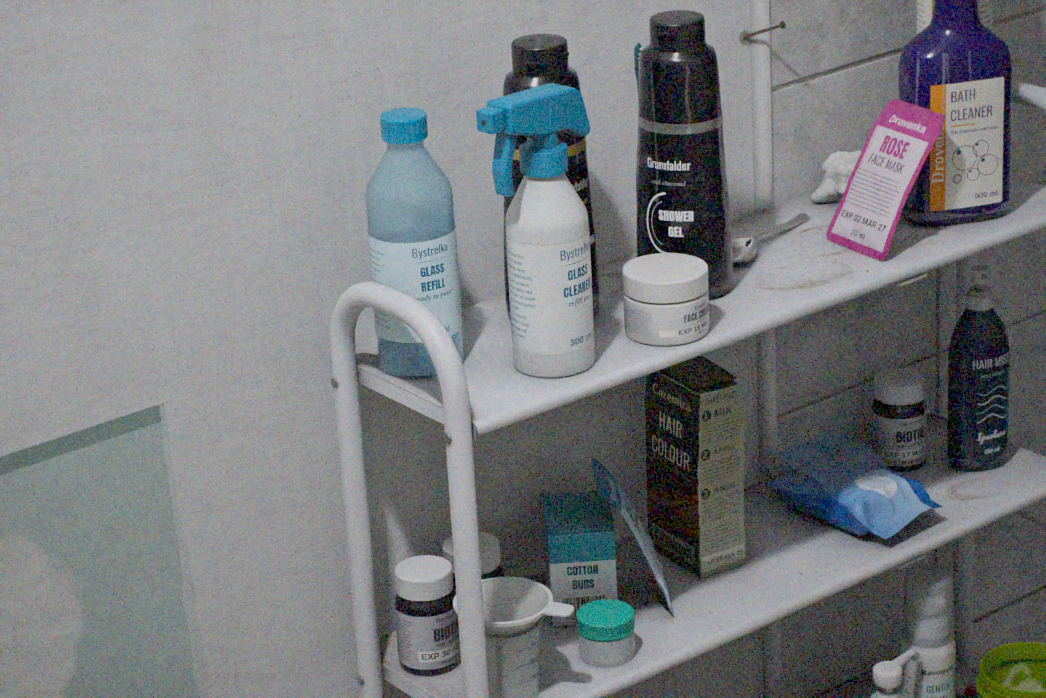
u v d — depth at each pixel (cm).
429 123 201.6
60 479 189.3
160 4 184.0
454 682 203.1
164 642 199.1
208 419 196.1
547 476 219.3
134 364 190.7
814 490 224.0
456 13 200.4
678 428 214.0
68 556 191.5
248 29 189.1
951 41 212.6
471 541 188.6
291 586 205.4
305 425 202.0
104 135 184.0
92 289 186.8
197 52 186.9
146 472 193.8
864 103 229.5
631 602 213.7
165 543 196.6
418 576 201.8
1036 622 265.6
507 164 185.7
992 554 258.0
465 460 186.2
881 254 211.4
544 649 207.2
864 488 221.9
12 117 179.1
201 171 189.8
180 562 198.0
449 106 202.3
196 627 200.6
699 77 198.9
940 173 215.9
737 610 211.5
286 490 202.5
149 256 189.0
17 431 186.1
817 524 225.0
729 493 215.6
